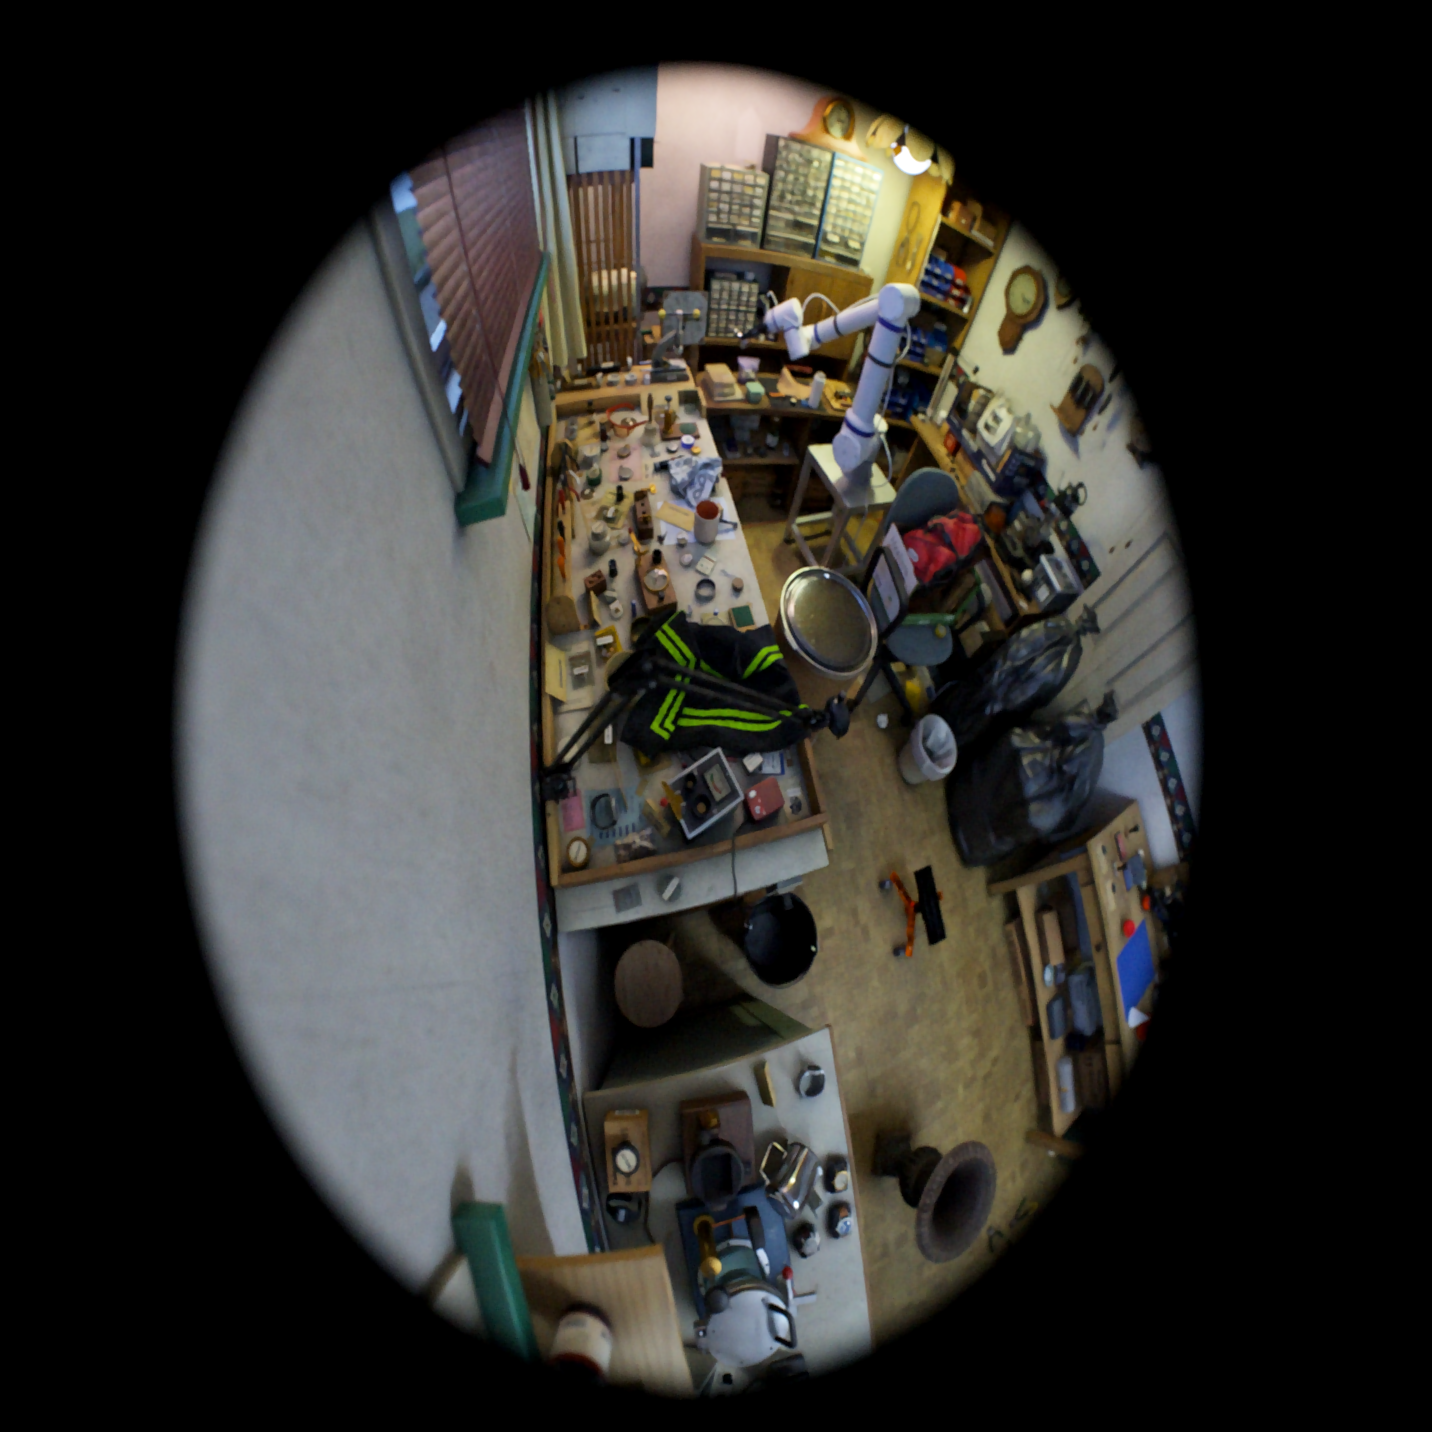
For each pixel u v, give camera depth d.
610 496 1.201
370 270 0.208
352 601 0.245
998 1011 1.533
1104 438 1.081
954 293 1.539
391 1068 0.208
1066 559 1.490
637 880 0.820
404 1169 0.181
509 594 0.725
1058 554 1.537
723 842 0.809
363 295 0.207
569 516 1.012
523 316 0.675
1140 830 1.127
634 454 1.290
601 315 1.310
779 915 1.646
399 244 0.232
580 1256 0.265
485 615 0.579
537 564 1.013
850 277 1.545
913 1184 1.005
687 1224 0.580
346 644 0.236
